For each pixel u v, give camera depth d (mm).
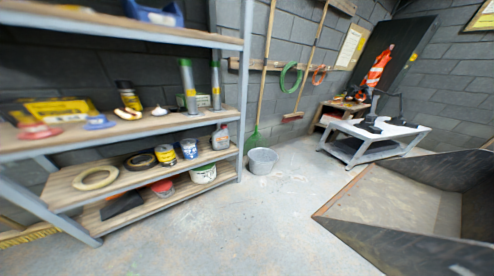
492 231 789
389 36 1776
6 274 721
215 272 774
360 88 1776
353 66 2079
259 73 1238
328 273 797
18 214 824
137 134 638
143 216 919
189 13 773
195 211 1081
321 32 1388
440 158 1315
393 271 760
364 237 814
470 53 1655
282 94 1553
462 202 1188
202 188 1106
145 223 982
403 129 1599
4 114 531
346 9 1355
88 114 569
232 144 1154
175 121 713
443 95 1896
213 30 843
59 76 641
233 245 893
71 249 828
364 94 1893
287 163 1682
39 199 581
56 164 786
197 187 1112
